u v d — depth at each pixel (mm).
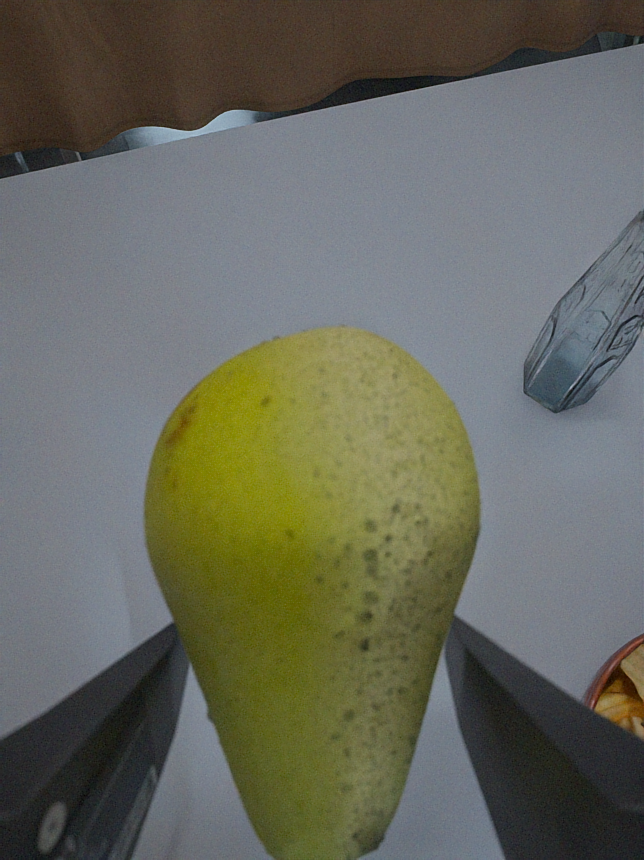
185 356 453
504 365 451
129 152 561
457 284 487
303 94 580
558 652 356
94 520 393
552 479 408
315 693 89
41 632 360
